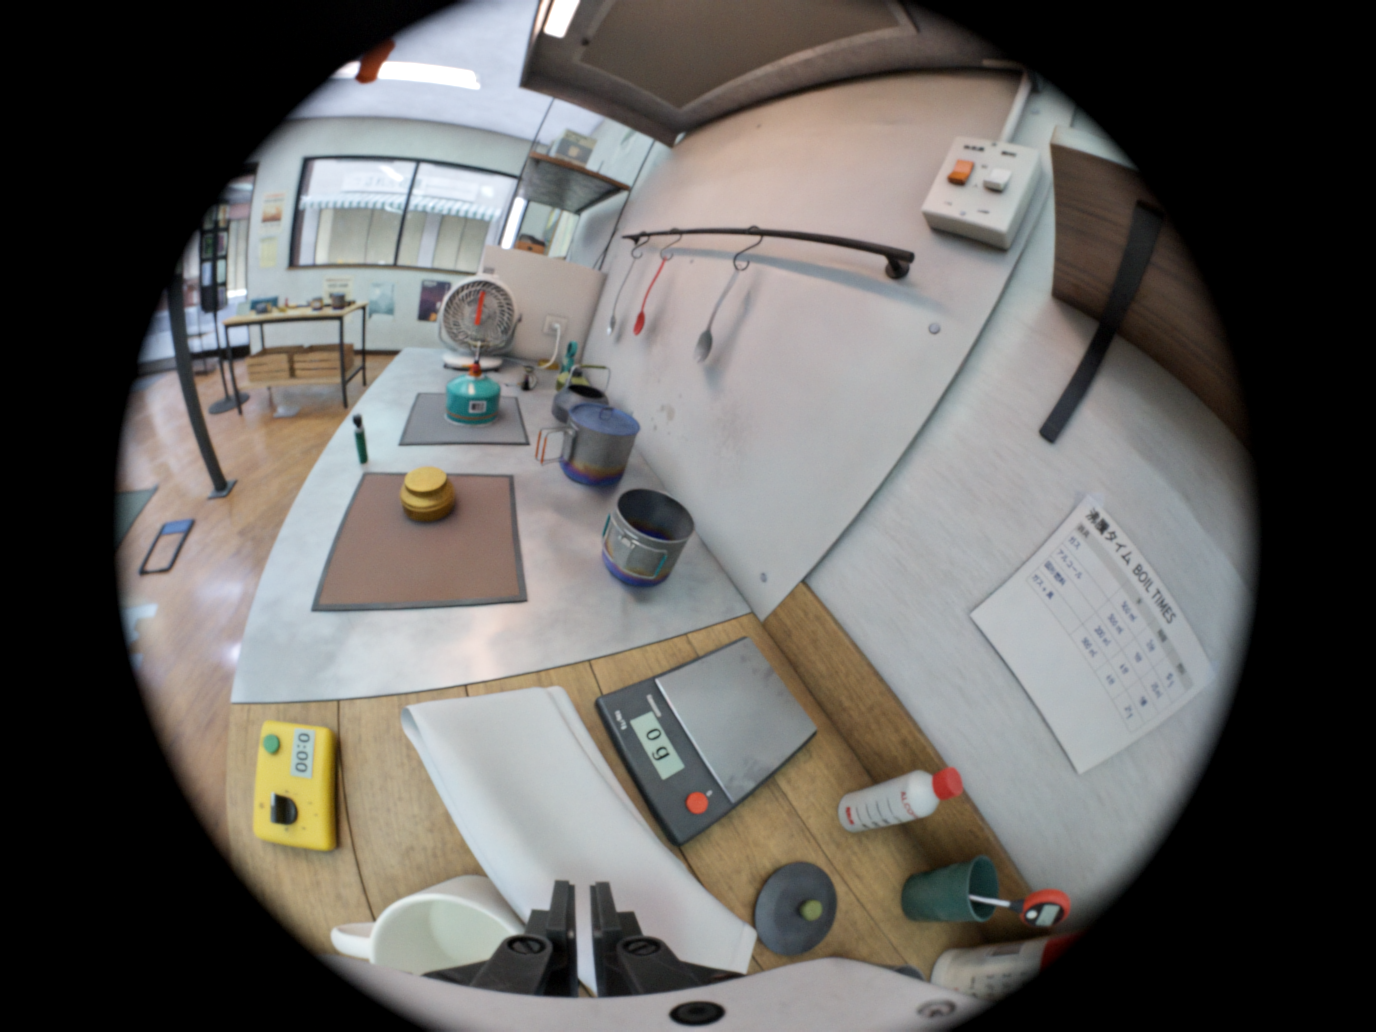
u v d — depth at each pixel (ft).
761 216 1.151
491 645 0.823
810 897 0.487
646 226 2.047
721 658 1.036
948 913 0.329
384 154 2.908
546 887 0.247
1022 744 0.519
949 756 0.704
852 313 0.919
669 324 1.824
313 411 4.210
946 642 0.776
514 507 1.284
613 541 1.184
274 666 0.389
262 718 0.286
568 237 4.447
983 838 0.489
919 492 0.854
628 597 1.193
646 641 1.073
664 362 1.884
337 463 0.967
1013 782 0.504
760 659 1.093
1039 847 0.336
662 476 1.948
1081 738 0.367
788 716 0.935
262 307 2.157
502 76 1.880
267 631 0.425
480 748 0.396
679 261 1.707
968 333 0.628
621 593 1.195
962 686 0.716
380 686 0.562
